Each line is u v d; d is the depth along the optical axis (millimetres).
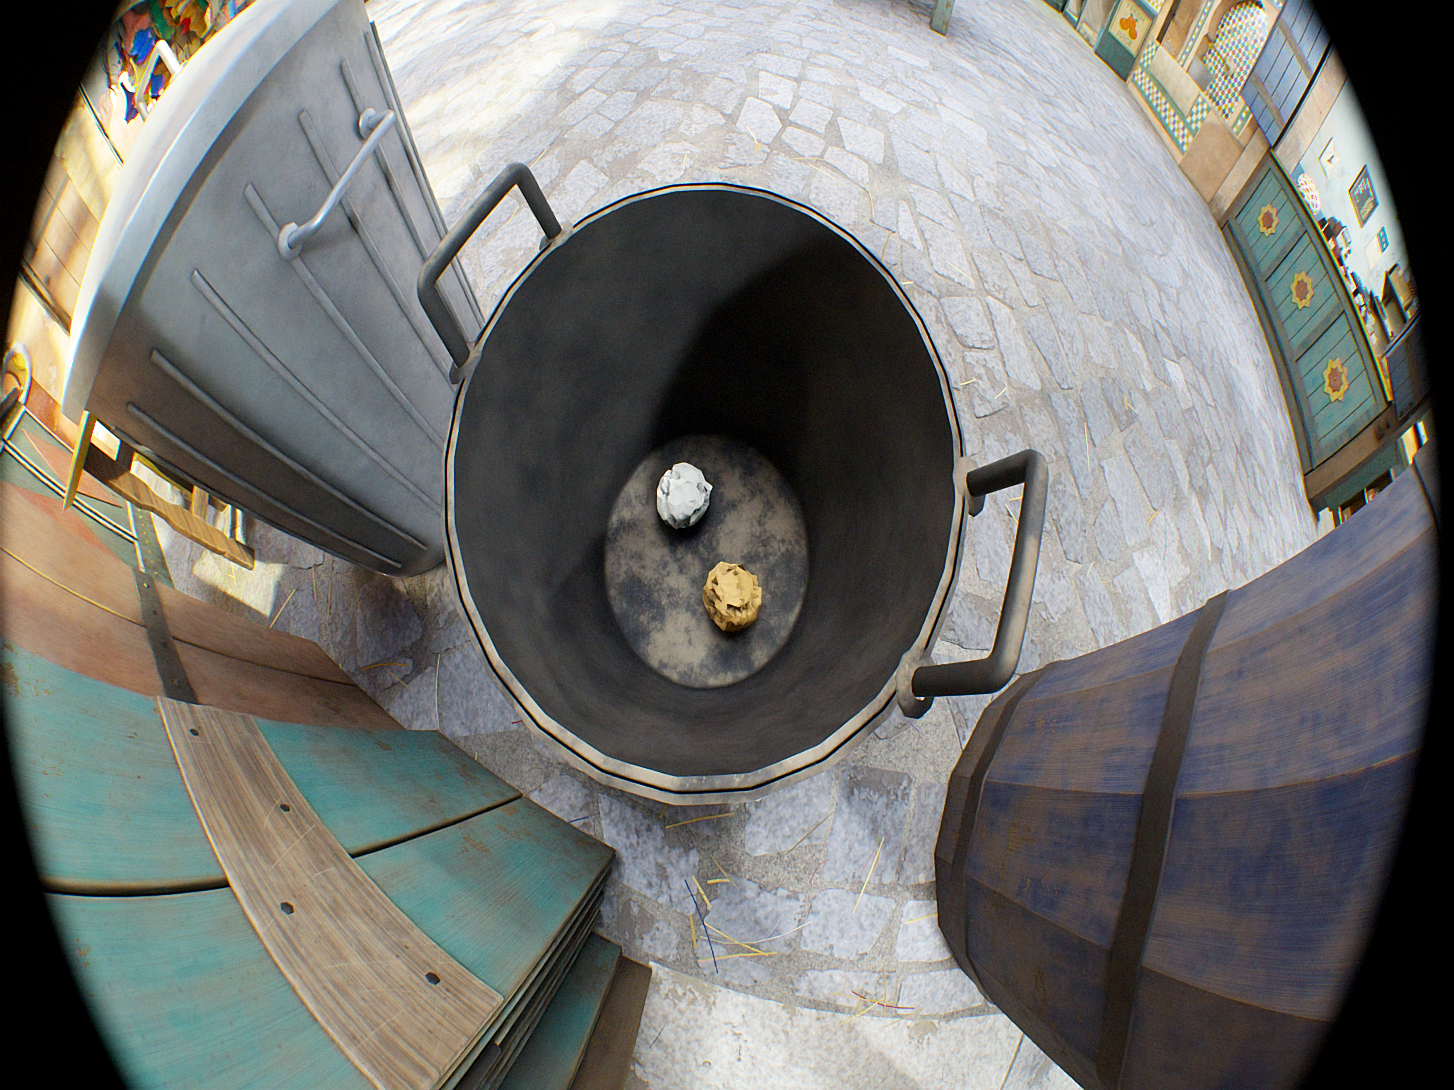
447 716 453
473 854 253
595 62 839
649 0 993
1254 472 596
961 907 340
